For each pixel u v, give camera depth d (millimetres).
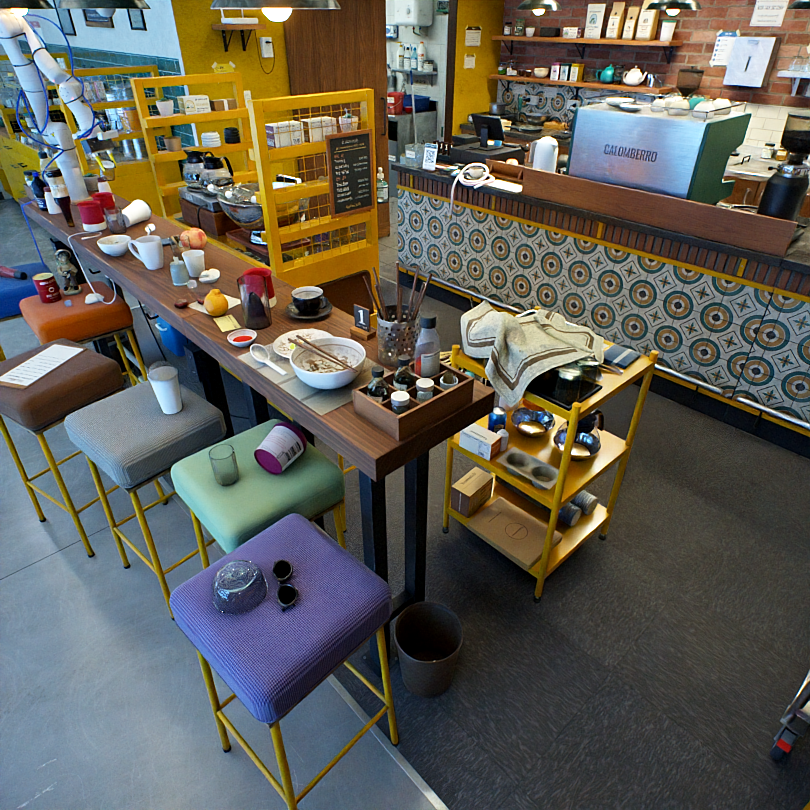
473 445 2051
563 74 5122
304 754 1698
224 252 2201
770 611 2104
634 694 1848
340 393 1388
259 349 1523
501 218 3620
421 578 1849
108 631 2035
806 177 2485
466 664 1932
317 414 1318
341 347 1468
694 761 1684
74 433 1802
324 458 1664
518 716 1790
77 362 2107
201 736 1741
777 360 2749
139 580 2217
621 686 1870
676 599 2147
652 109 2900
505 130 5330
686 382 3130
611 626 2052
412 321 1430
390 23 6522
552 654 1963
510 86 5722
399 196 4226
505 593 2168
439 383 1373
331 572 1320
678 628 2046
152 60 4089
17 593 2167
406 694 1847
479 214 3742
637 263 3075
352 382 1429
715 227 2683
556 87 5377
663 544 2368
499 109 5550
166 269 2056
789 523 2466
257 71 4142
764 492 2624
